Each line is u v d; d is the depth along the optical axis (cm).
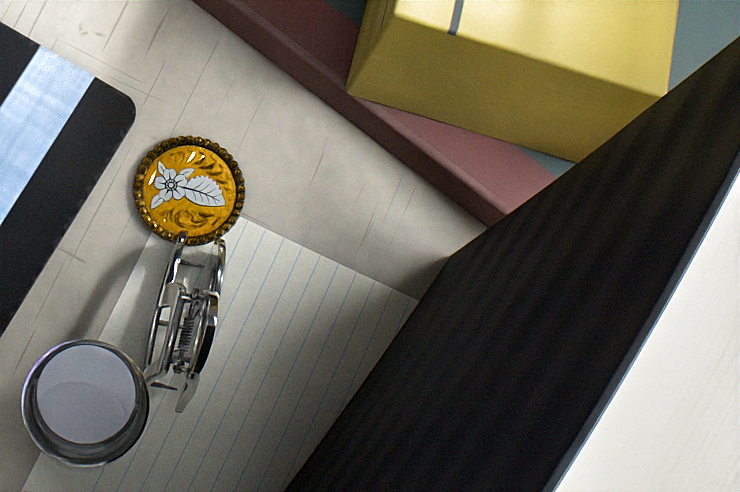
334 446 35.0
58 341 39.7
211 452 38.4
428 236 41.2
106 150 41.8
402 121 40.4
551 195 30.4
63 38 43.7
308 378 39.3
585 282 21.1
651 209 20.0
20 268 40.2
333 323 40.0
